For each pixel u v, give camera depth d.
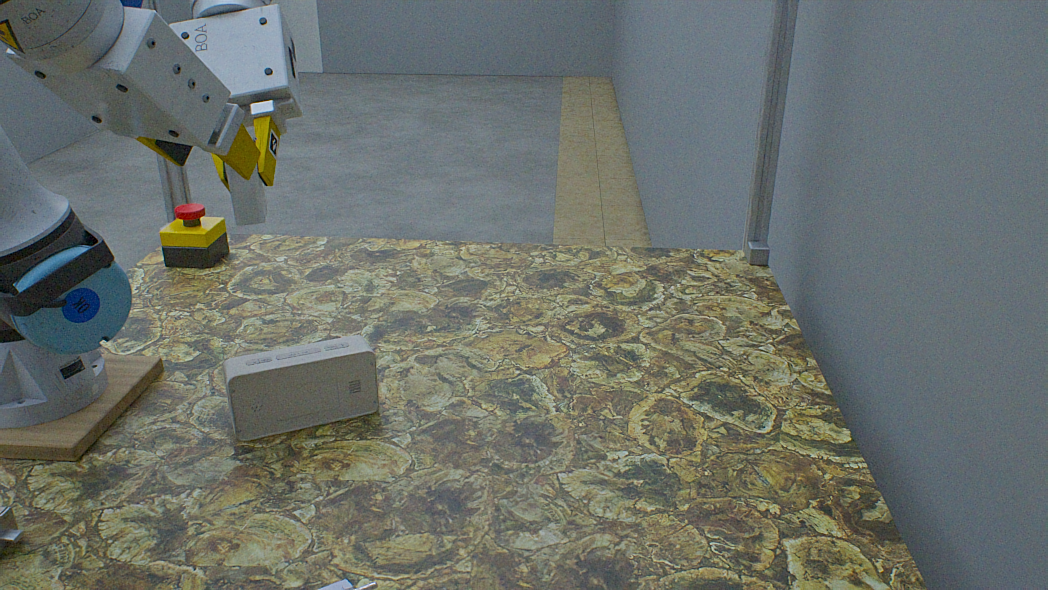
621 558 0.663
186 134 0.520
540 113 5.752
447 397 0.883
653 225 3.407
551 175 4.375
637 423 0.840
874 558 0.665
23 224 0.650
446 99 6.170
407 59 7.097
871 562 0.661
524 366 0.945
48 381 0.797
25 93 4.499
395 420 0.842
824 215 1.161
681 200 2.601
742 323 1.049
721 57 1.979
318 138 5.067
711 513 0.714
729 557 0.665
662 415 0.854
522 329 1.030
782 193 1.389
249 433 0.806
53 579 0.638
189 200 1.305
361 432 0.822
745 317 1.065
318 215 3.768
